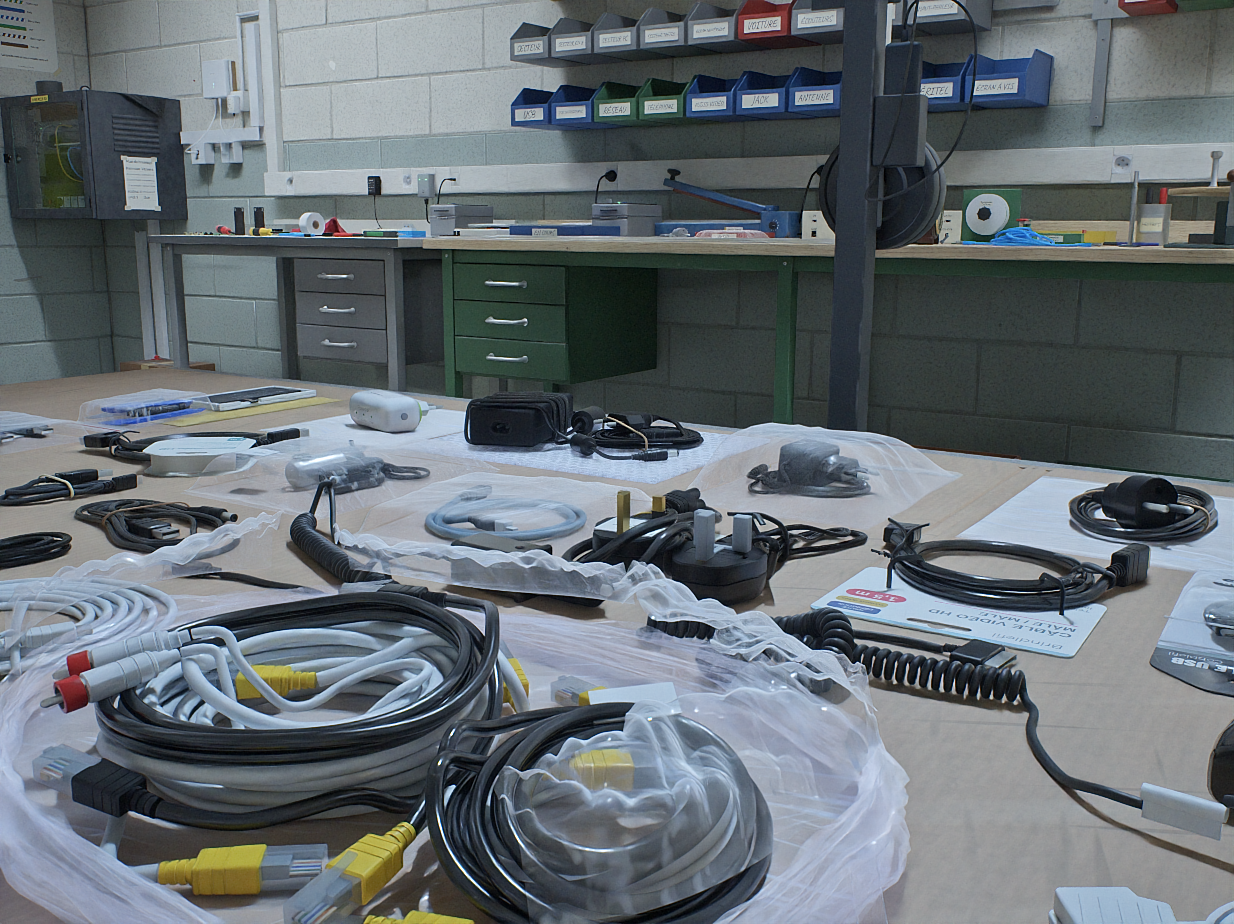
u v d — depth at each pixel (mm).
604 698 401
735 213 3596
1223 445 2957
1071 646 537
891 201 1260
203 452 904
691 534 641
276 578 637
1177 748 434
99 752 390
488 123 4061
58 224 5202
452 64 4104
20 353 5126
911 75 1167
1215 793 386
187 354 4344
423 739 387
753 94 3227
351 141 4434
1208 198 2881
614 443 979
